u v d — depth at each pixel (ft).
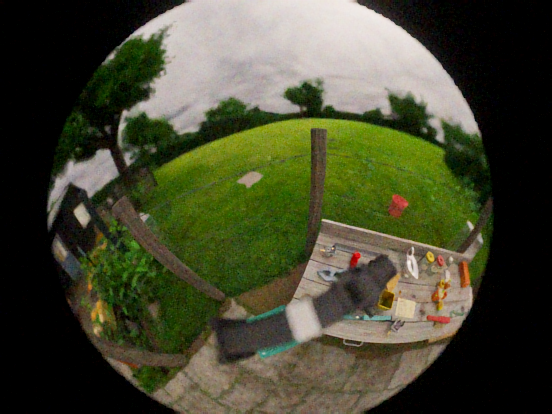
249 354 0.444
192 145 41.606
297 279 4.383
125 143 31.979
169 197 11.687
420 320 0.616
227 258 5.482
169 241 5.406
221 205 8.707
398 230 4.717
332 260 2.176
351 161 11.616
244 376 1.693
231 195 9.656
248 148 21.014
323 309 0.427
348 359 1.676
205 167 17.179
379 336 0.869
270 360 2.197
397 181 8.119
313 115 101.373
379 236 1.965
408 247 1.651
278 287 4.250
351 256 2.139
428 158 13.580
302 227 6.242
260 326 0.440
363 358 1.487
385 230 5.065
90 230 6.676
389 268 0.527
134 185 9.781
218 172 14.122
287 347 2.498
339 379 1.147
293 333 0.385
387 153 13.897
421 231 4.181
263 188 9.632
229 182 11.465
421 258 1.485
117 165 7.805
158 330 2.472
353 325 1.197
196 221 7.808
